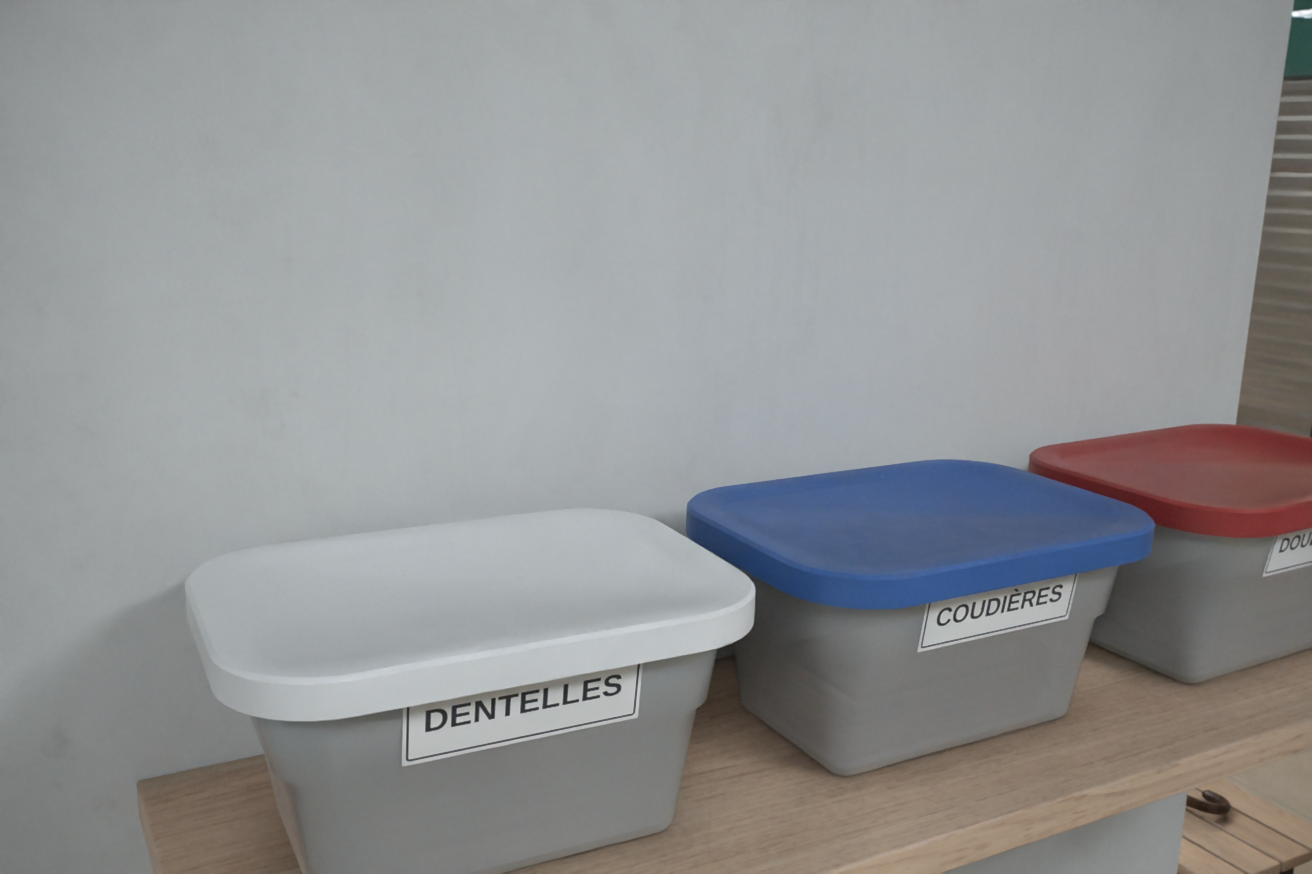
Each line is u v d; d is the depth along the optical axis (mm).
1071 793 658
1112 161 903
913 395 859
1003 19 826
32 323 583
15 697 615
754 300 778
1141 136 912
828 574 605
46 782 631
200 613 535
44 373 590
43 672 619
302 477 661
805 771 674
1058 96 864
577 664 520
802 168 774
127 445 615
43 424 595
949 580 617
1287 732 743
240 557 608
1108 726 736
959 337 868
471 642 509
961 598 647
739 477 802
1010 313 887
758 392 794
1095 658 836
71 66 569
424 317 675
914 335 848
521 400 714
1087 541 664
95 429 606
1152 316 960
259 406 642
